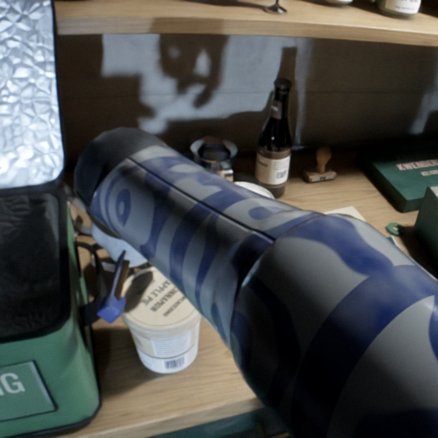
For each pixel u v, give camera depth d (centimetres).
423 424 13.3
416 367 14.2
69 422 46.5
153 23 54.5
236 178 93.5
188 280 19.9
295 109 101.2
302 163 103.8
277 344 15.3
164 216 22.2
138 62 78.3
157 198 23.3
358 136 114.3
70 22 49.0
